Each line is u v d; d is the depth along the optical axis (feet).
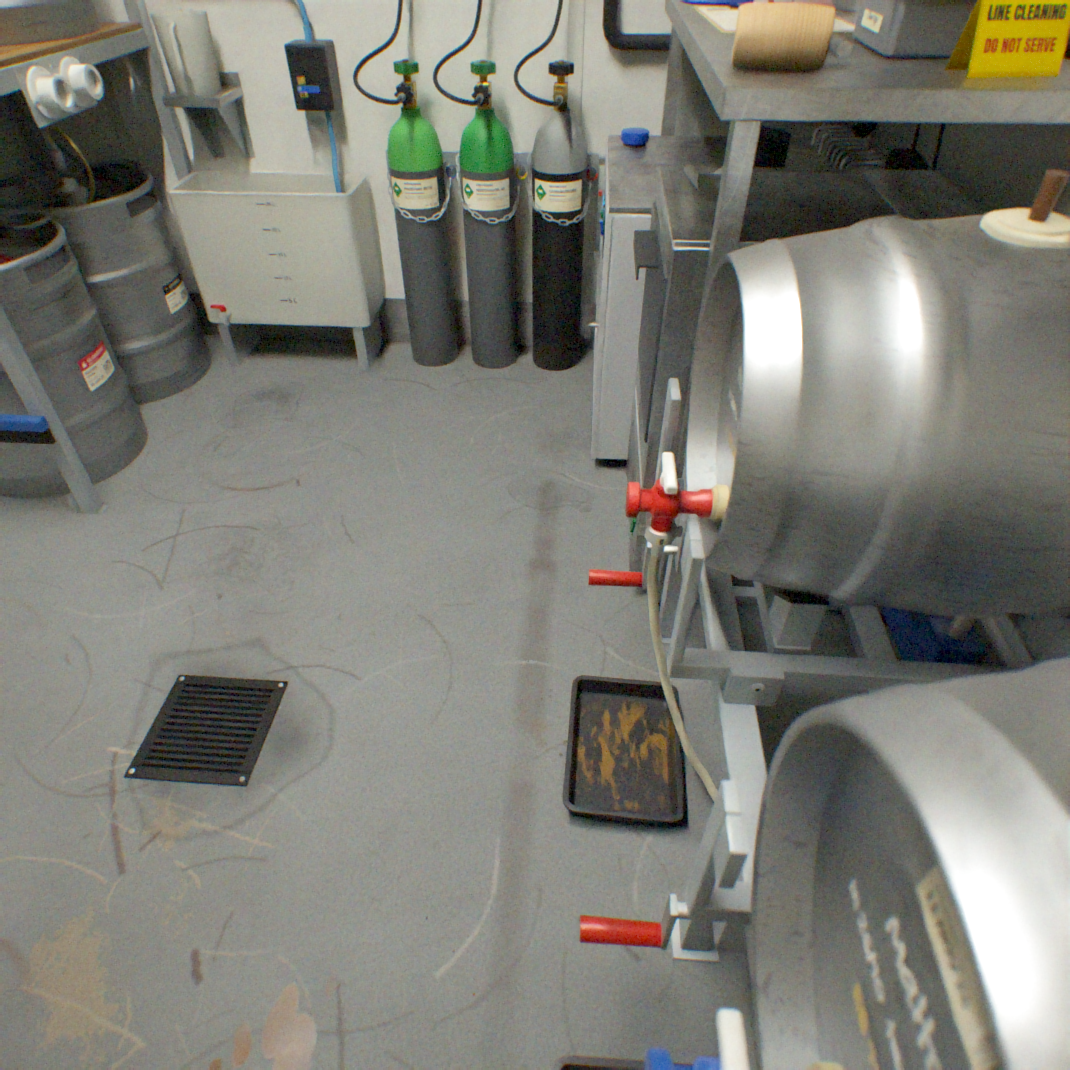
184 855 3.507
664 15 5.547
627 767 3.830
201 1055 2.901
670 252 3.335
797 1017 1.552
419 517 5.399
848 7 4.280
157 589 4.855
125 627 4.604
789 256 2.090
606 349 5.084
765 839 1.605
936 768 0.942
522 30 5.682
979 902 0.791
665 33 5.621
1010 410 1.830
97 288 5.905
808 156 5.280
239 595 4.809
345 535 5.253
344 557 5.078
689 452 2.985
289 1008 3.020
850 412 1.903
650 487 4.158
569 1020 2.983
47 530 5.315
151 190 6.364
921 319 1.867
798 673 2.530
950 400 1.835
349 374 7.018
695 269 3.311
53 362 5.123
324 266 6.380
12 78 4.465
